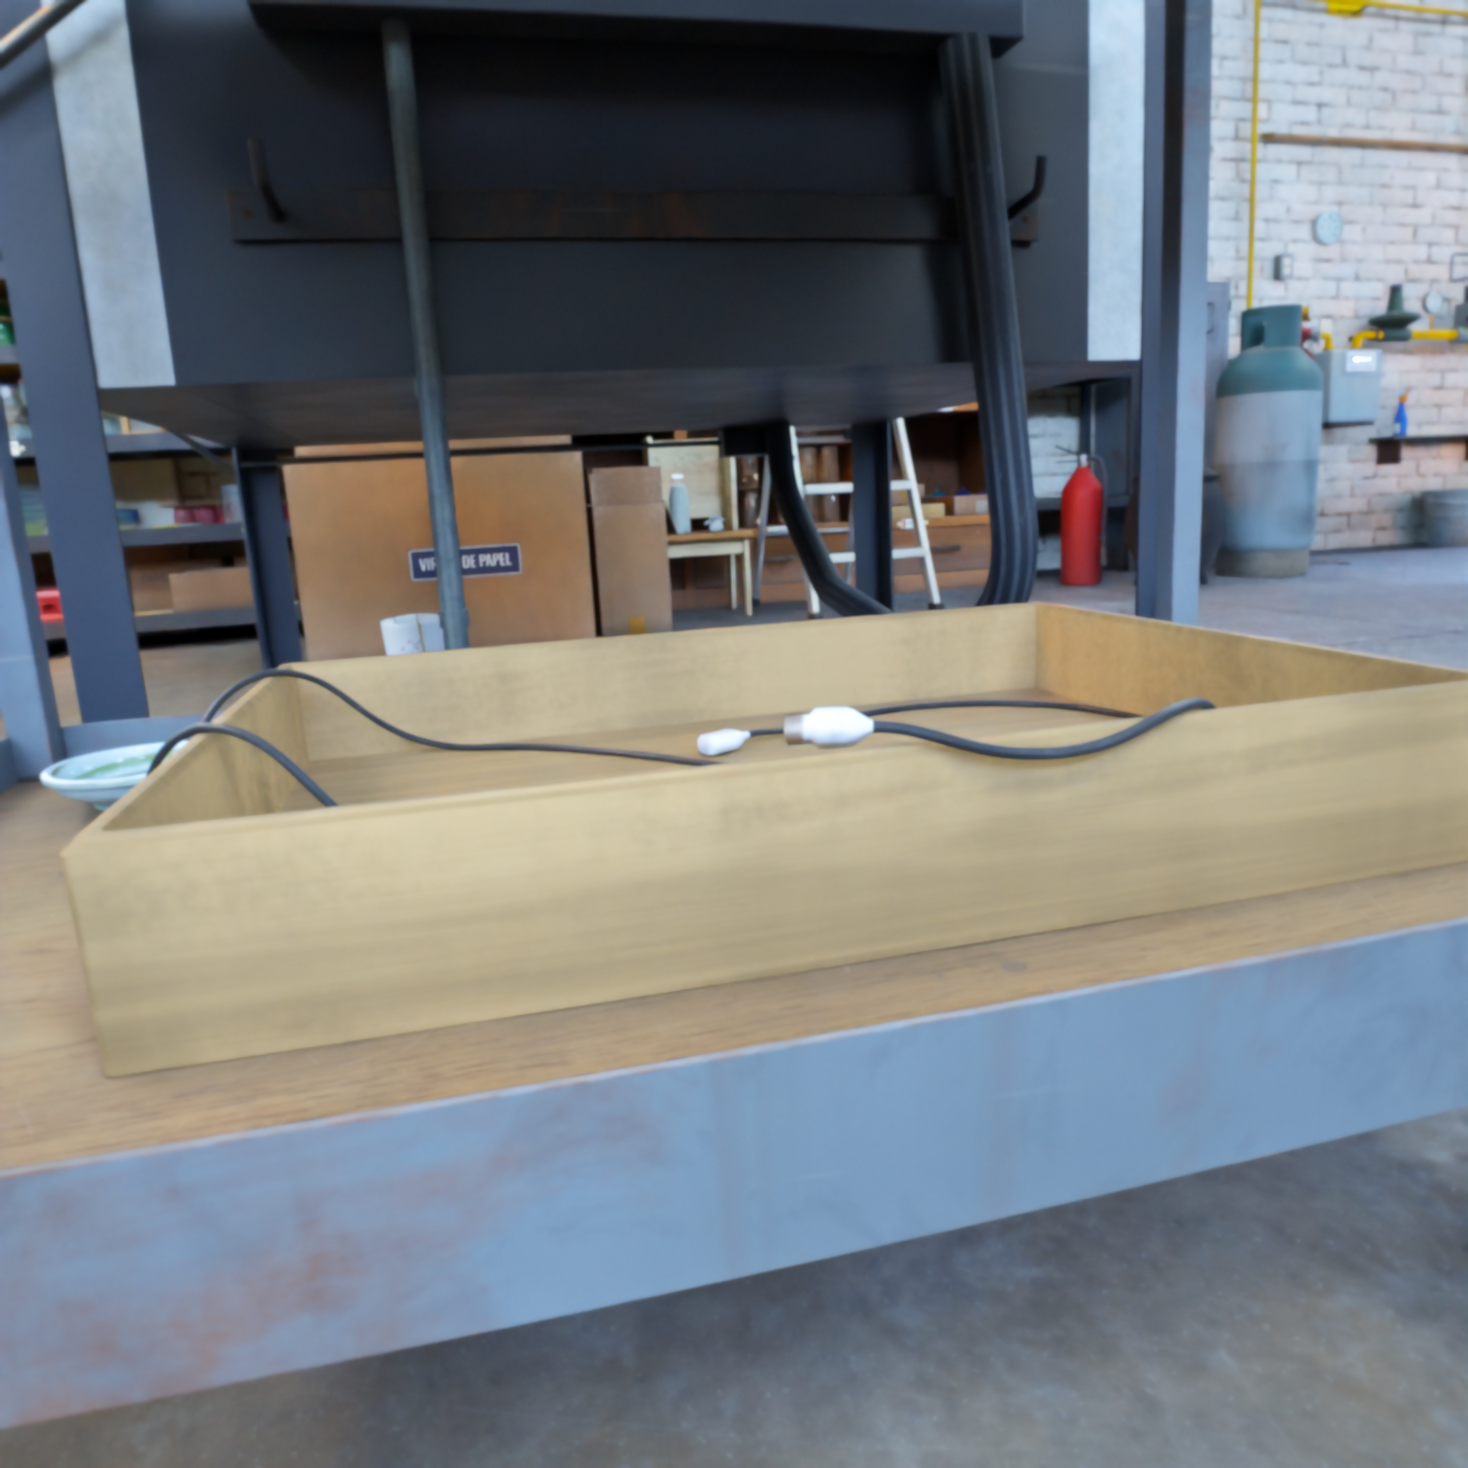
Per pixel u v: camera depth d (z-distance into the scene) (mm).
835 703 700
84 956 289
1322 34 4702
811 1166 246
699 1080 234
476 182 825
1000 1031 251
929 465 4610
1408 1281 509
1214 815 369
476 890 311
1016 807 349
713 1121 237
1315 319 4967
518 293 848
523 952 318
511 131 824
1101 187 948
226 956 297
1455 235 5068
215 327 801
